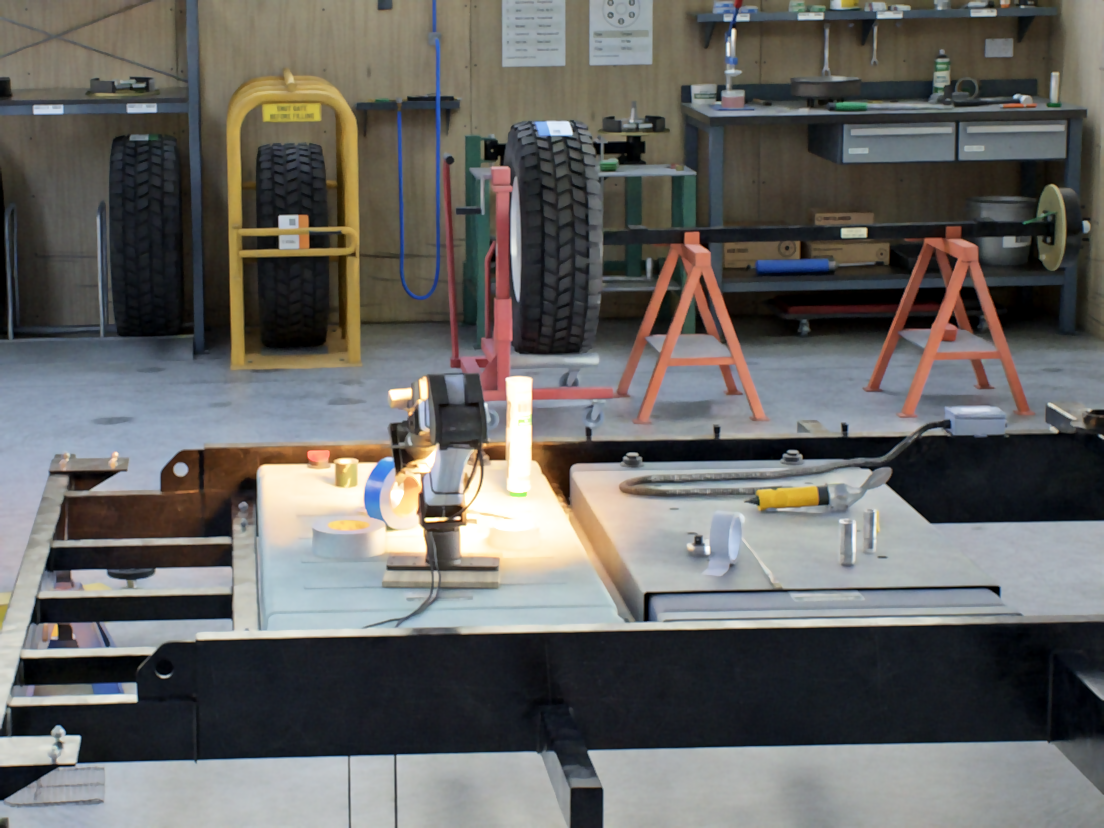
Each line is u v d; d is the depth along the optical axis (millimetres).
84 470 5806
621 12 10721
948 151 10248
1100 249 10276
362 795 5177
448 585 4529
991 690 4236
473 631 4178
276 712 4166
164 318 10102
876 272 10383
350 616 4375
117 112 10049
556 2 10698
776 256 10551
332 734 4178
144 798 5177
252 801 5151
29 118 10644
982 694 4236
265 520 5042
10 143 10656
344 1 10647
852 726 4231
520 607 4421
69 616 4780
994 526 7303
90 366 9959
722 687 4206
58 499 5551
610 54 10747
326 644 4153
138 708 4150
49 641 5821
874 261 10569
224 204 10751
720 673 4202
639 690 4198
